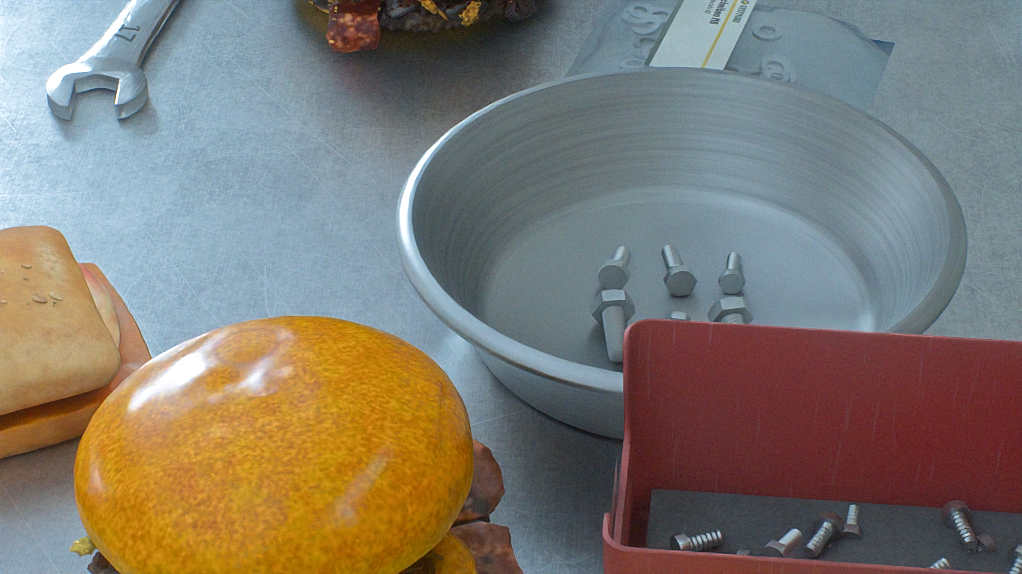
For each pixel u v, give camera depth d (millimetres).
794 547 680
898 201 814
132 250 846
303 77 941
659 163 861
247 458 637
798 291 818
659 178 862
